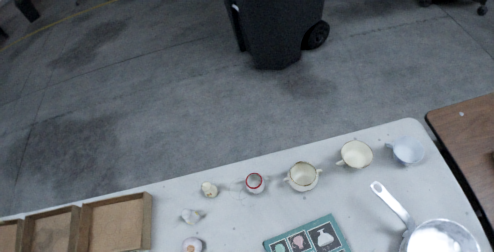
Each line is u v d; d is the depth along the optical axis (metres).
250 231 0.732
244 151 1.725
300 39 1.930
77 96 2.340
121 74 2.405
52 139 2.077
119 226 0.791
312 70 2.047
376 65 1.978
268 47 1.886
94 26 3.078
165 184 0.857
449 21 2.159
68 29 3.195
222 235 0.737
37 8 4.021
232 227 0.746
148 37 2.688
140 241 0.755
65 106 2.291
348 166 0.753
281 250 0.667
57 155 1.965
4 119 2.381
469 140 0.773
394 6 2.377
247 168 0.845
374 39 2.147
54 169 1.889
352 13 2.393
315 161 0.822
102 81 2.397
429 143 0.793
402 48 2.043
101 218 0.815
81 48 2.831
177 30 2.668
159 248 0.740
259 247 0.704
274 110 1.881
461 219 0.650
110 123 2.064
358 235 0.680
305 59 2.129
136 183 1.712
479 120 0.805
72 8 3.586
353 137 0.849
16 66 2.961
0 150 2.128
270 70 2.119
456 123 0.815
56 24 3.384
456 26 2.111
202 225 0.762
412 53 1.996
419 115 1.673
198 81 2.176
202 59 2.331
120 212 0.818
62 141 2.043
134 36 2.751
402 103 1.747
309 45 2.096
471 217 0.646
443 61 1.904
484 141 0.761
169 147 1.838
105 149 1.919
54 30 3.283
